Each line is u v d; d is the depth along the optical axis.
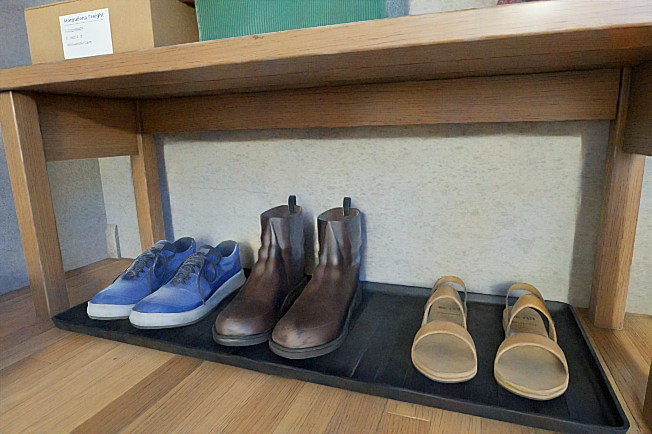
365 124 0.773
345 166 0.882
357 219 0.760
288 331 0.602
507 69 0.614
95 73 0.587
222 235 1.034
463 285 0.731
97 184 1.133
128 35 0.653
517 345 0.551
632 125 0.590
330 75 0.635
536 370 0.547
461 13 0.406
